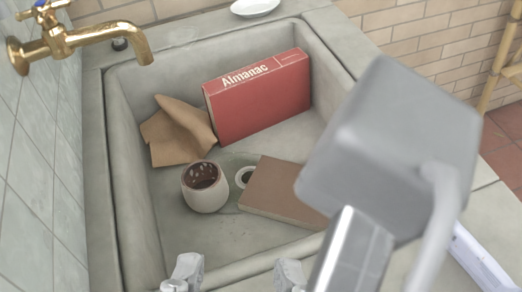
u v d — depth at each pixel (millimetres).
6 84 429
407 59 1338
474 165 62
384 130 59
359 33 831
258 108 850
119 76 834
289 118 920
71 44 485
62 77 671
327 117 864
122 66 828
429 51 1345
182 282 169
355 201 67
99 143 676
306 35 846
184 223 754
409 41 1281
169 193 805
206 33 880
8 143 395
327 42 819
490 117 1722
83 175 630
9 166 383
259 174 790
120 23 495
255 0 941
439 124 63
